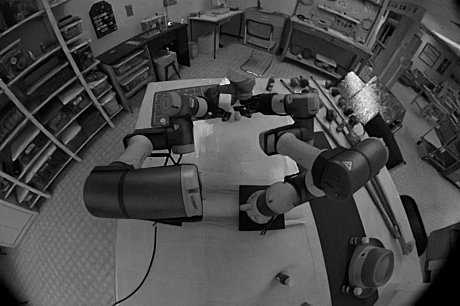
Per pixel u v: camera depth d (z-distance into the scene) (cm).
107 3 113.7
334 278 32.1
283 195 36.2
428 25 152.2
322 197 55.4
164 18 169.7
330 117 81.2
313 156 25.3
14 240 51.1
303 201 37.7
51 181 101.5
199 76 235.2
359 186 17.0
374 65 283.8
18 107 60.4
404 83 330.4
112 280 69.0
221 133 77.4
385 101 102.0
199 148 71.6
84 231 90.3
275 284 35.0
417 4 106.7
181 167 19.7
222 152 70.6
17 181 64.5
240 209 47.7
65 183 115.1
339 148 23.4
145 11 162.8
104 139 155.4
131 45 147.2
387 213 43.6
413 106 238.0
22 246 56.0
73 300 45.4
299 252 42.0
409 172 123.2
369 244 37.5
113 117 177.4
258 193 50.1
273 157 69.3
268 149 37.7
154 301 29.7
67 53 85.5
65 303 40.1
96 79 125.0
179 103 36.9
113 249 86.5
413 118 203.8
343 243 40.9
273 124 82.0
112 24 132.8
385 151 19.3
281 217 49.2
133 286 32.2
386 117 99.3
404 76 301.8
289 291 32.4
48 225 82.5
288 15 249.9
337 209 51.0
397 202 46.8
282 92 100.7
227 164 66.8
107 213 15.6
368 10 157.4
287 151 32.8
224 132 77.9
